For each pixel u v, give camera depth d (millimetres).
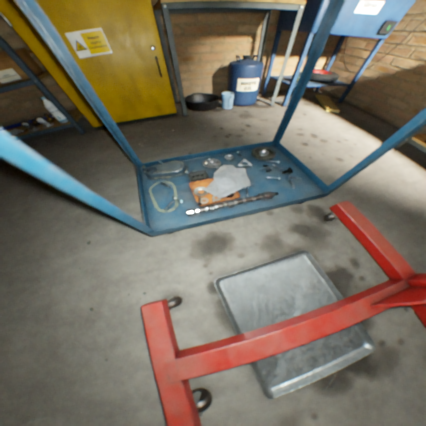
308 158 918
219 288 529
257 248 615
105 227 692
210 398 333
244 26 970
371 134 1079
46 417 331
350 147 980
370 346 397
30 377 381
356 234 514
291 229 656
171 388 287
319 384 364
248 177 657
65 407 343
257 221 684
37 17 212
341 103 1429
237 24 952
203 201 589
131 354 428
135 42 733
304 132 1091
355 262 564
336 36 1110
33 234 682
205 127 1162
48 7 520
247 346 331
